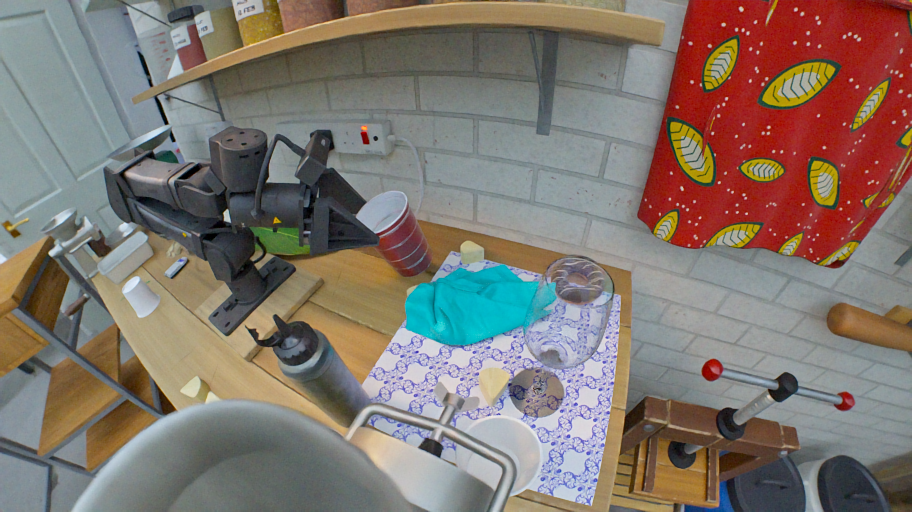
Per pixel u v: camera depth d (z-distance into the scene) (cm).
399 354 44.1
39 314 47.7
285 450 9.8
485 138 51.7
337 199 44.7
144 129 126.3
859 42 14.4
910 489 45.3
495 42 39.9
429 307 46.1
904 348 25.8
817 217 28.1
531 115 45.8
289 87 58.9
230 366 41.3
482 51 41.6
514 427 29.3
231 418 8.3
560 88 41.1
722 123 28.5
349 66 51.0
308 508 11.5
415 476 15.0
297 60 53.4
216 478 9.0
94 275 58.1
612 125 41.4
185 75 38.6
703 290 51.2
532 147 49.4
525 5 19.6
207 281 56.1
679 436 44.3
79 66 78.3
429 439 20.9
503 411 37.4
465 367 42.4
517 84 43.3
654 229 42.9
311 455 9.6
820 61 17.7
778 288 42.3
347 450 7.6
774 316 45.9
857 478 42.7
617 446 32.5
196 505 8.2
